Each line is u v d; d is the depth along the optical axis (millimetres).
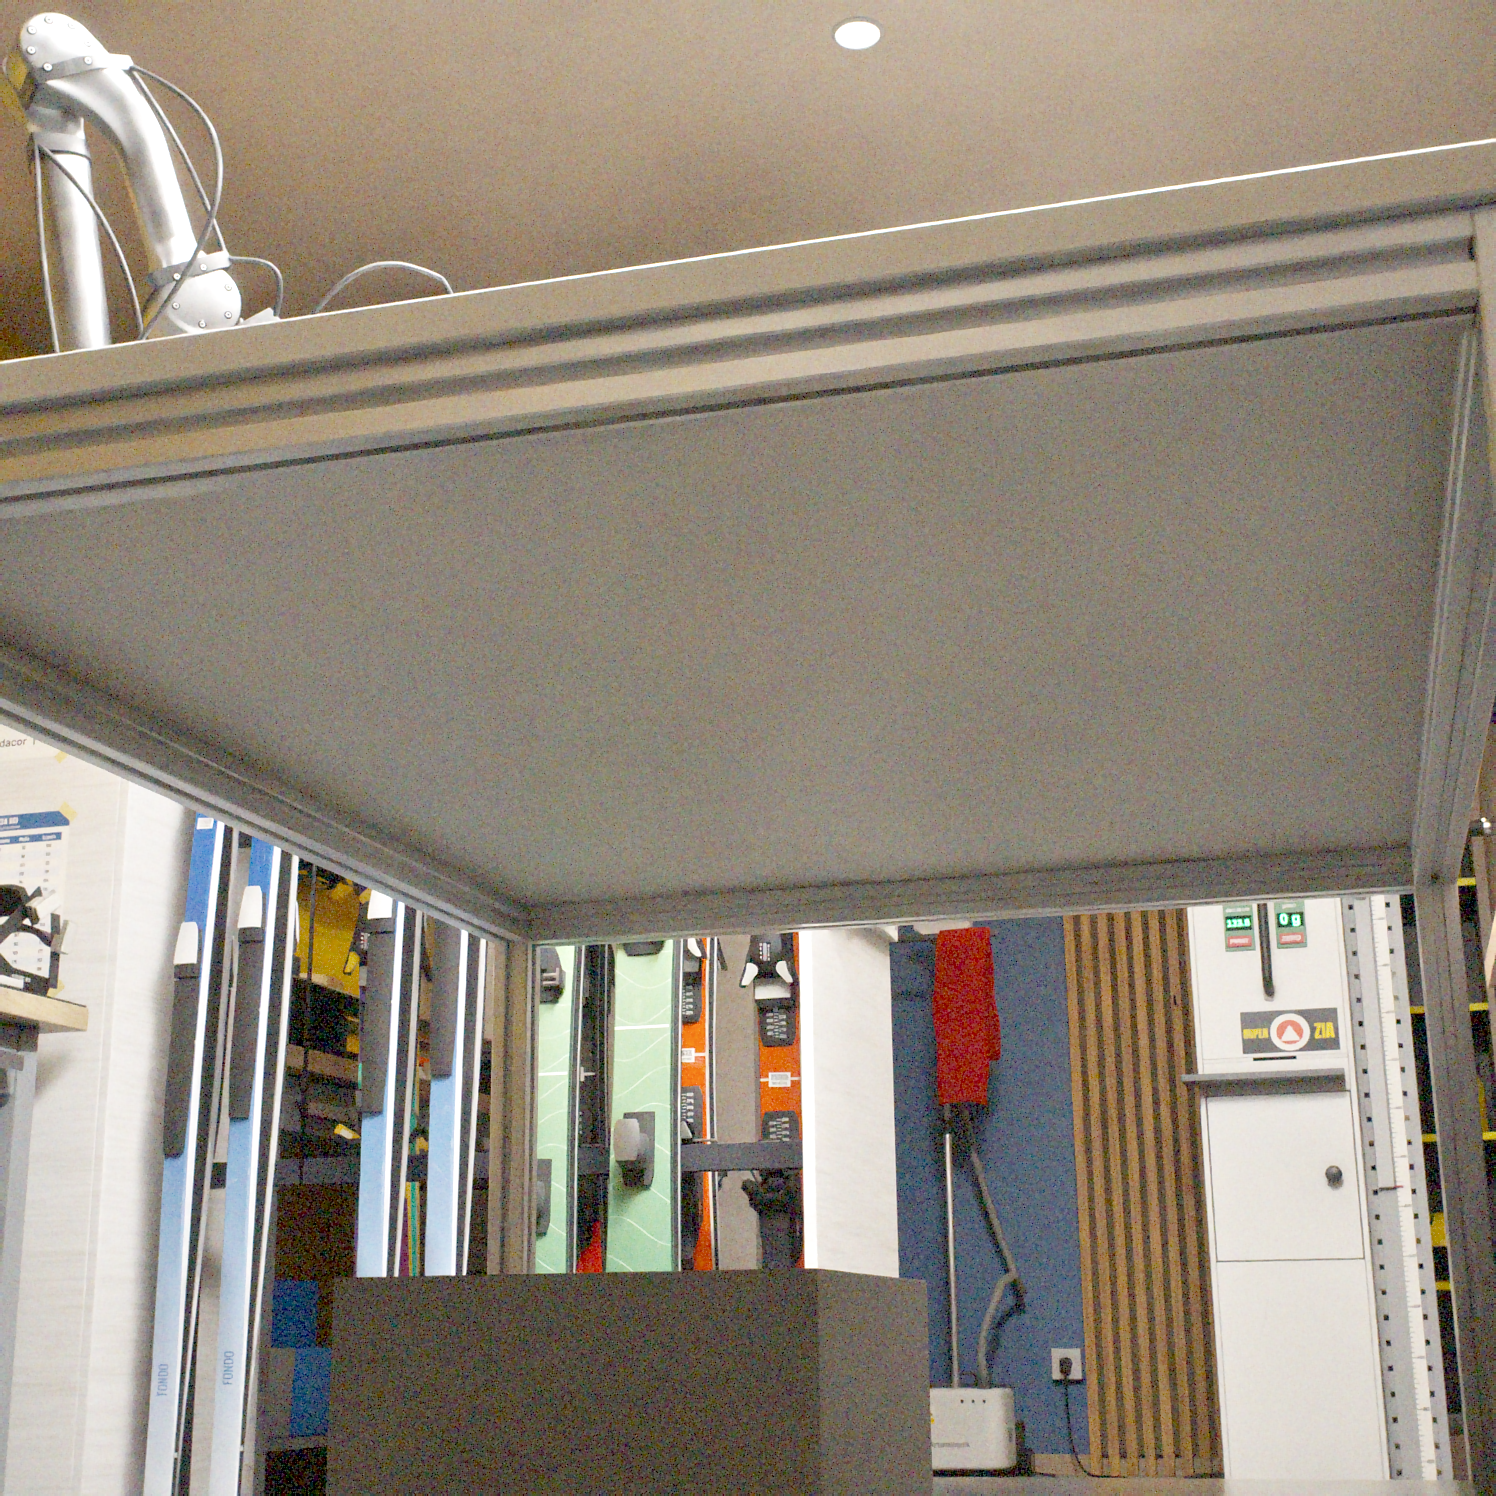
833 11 3271
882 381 1042
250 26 3289
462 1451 1561
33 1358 3156
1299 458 1249
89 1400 3118
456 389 1102
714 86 3463
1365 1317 4260
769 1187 3191
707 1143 3287
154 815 3422
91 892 3330
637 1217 3035
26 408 1161
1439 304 971
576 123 3563
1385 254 980
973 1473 6007
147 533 1342
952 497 1300
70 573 1410
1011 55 3389
